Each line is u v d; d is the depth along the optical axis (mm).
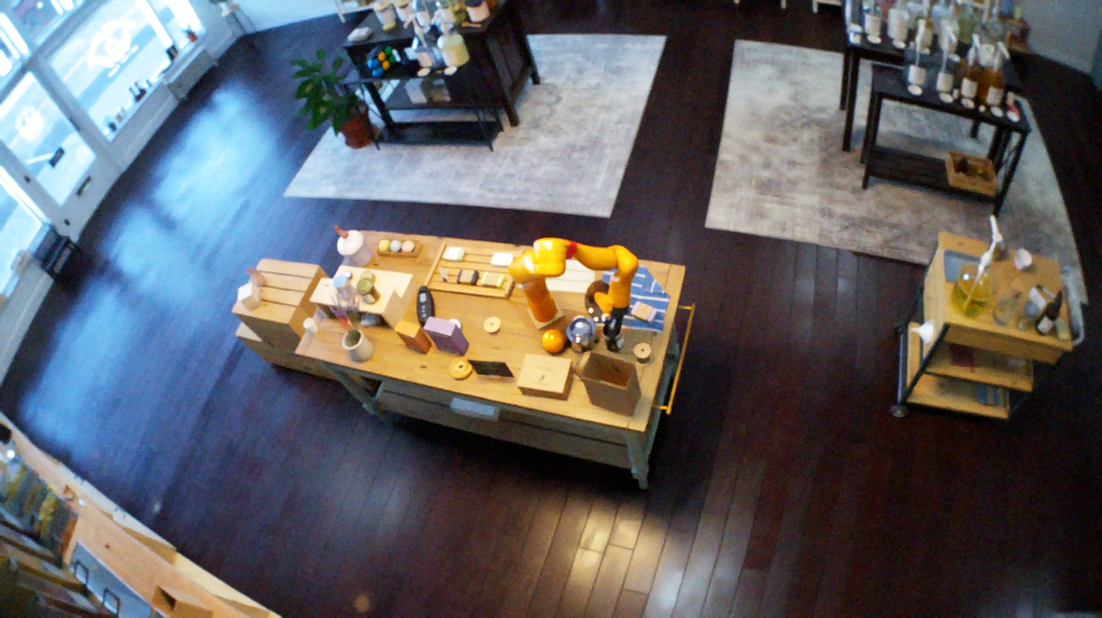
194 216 5014
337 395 3528
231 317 4141
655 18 4759
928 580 2148
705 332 3128
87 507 2461
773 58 4136
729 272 3273
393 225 4142
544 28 5050
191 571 3015
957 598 2046
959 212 3036
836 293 3028
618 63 4494
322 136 5024
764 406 2837
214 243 4682
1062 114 3160
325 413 3484
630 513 2754
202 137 5837
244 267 4387
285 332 3100
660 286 2335
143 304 4588
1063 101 3219
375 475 3193
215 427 3659
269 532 3166
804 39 4200
